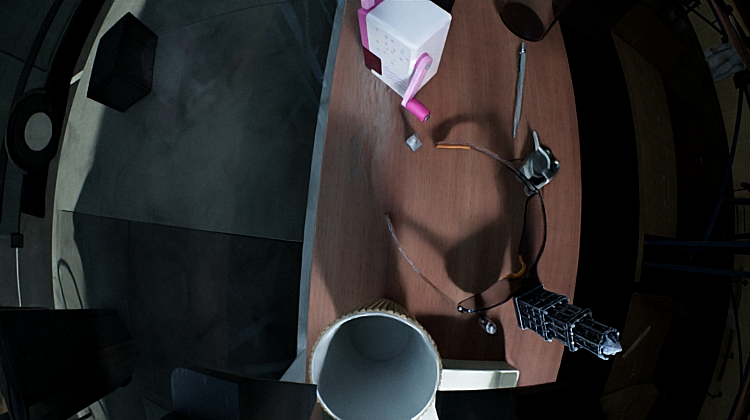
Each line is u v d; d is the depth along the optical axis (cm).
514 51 28.8
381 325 29.7
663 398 114.2
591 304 126.0
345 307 30.3
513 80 28.8
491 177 29.1
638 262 121.4
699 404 103.1
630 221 123.3
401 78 26.2
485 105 29.2
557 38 28.1
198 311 145.6
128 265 151.7
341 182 30.5
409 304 29.8
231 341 143.5
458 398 10.5
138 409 152.5
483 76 29.2
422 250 29.7
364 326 29.8
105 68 111.0
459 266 29.3
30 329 64.4
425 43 20.6
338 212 30.5
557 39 28.1
